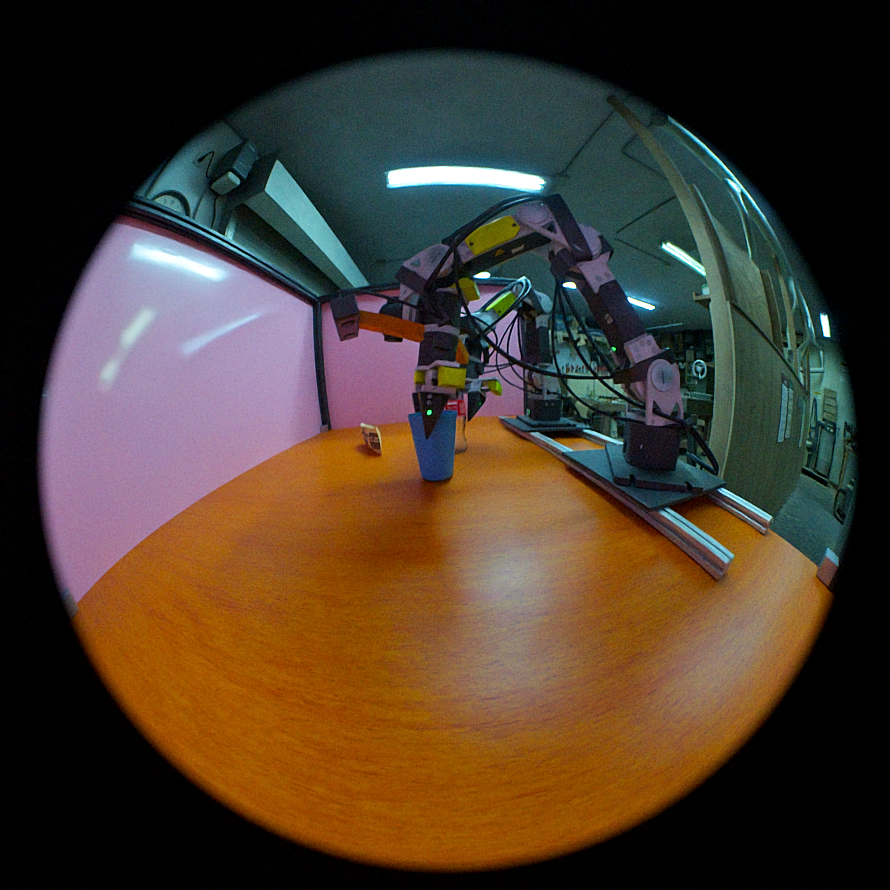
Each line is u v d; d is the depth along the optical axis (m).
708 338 3.355
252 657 0.087
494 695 0.083
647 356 0.216
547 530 0.223
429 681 0.094
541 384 0.595
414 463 0.456
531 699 0.077
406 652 0.113
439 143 0.667
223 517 0.258
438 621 0.136
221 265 0.275
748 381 0.396
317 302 0.790
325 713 0.067
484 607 0.145
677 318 3.390
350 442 0.686
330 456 0.548
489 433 0.673
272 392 0.597
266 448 0.571
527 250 0.263
